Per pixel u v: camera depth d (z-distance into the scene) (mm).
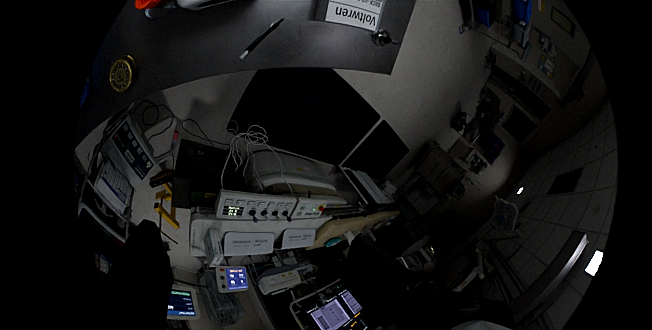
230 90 932
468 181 4720
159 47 117
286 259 3026
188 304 341
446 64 2005
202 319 1354
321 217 1266
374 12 276
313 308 1443
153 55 116
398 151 3072
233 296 2132
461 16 1371
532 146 3249
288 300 3029
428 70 1907
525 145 3644
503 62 2326
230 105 1006
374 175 3213
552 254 657
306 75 1189
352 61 412
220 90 884
